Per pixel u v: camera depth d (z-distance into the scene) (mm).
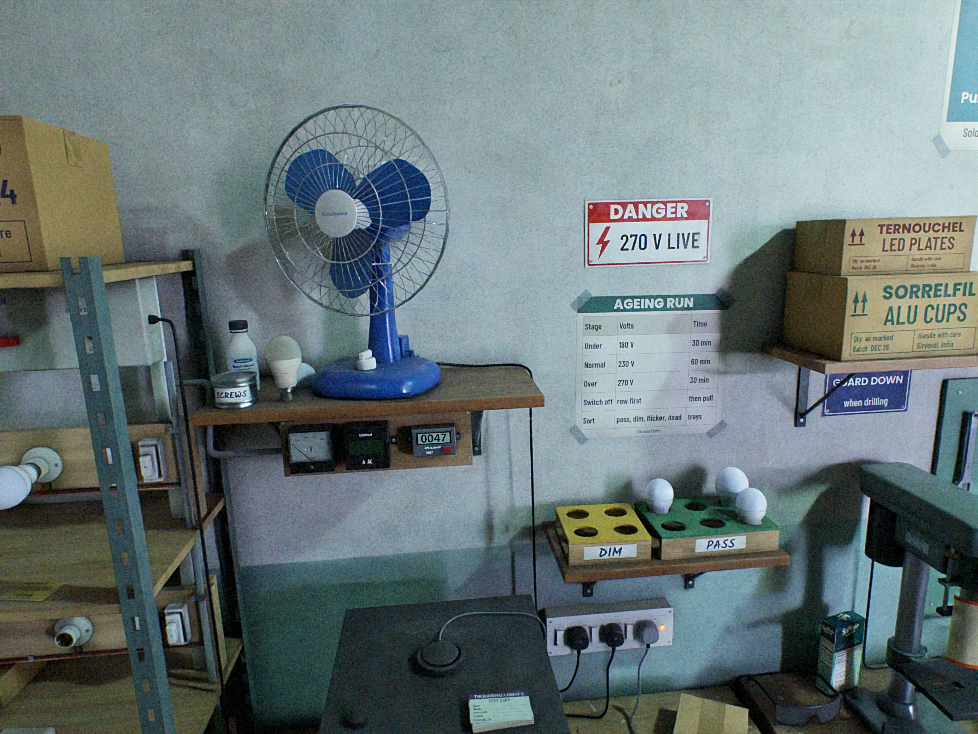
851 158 1271
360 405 1013
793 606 1481
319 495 1308
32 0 1073
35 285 790
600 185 1232
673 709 1428
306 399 1059
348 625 1106
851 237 1114
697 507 1343
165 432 1089
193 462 1064
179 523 1135
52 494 1092
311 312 1228
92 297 795
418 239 1219
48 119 1113
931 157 1287
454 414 1077
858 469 1422
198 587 1140
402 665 999
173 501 1151
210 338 1204
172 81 1120
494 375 1196
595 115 1204
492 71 1169
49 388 1209
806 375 1355
